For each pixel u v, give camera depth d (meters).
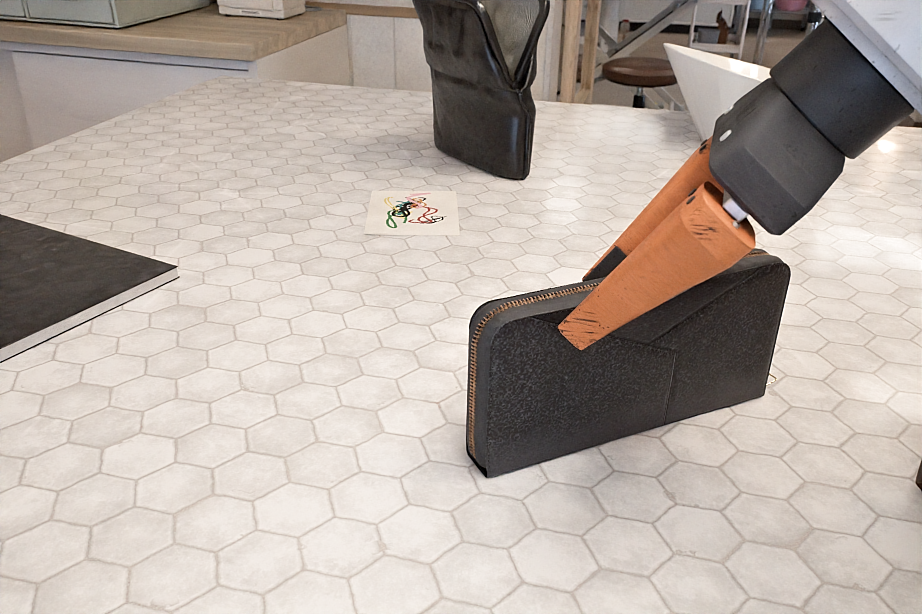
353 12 1.870
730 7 6.665
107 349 0.544
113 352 0.541
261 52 1.514
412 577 0.373
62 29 1.553
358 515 0.408
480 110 0.846
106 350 0.543
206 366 0.528
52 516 0.404
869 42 0.316
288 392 0.503
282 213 0.767
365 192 0.822
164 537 0.392
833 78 0.336
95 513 0.406
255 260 0.673
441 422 0.478
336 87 1.222
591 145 0.982
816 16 3.748
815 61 0.341
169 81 1.567
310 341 0.558
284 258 0.678
